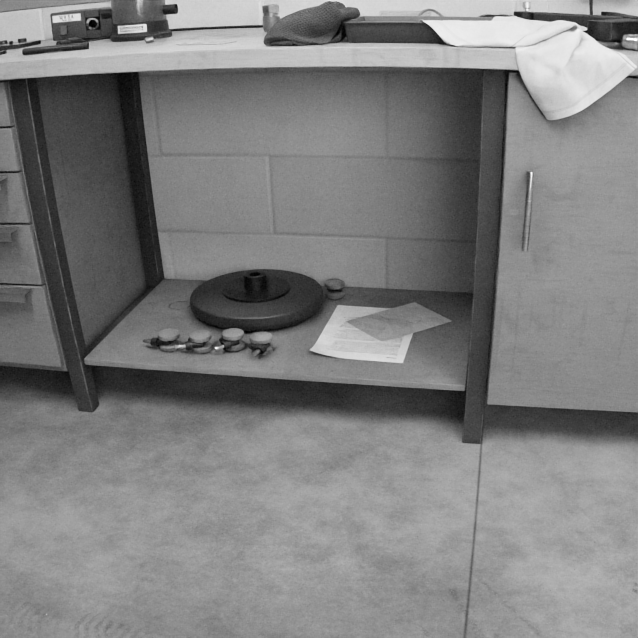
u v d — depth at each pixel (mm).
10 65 1423
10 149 1543
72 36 1805
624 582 1314
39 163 1569
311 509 1547
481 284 1538
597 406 1613
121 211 2065
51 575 1366
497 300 1530
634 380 1566
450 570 1372
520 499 1552
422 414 1861
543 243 1452
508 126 1351
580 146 1345
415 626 1249
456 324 1948
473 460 1683
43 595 1316
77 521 1514
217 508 1554
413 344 1856
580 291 1488
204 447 1755
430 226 2085
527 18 1485
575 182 1381
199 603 1307
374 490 1599
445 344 1851
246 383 2017
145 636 1233
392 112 1944
